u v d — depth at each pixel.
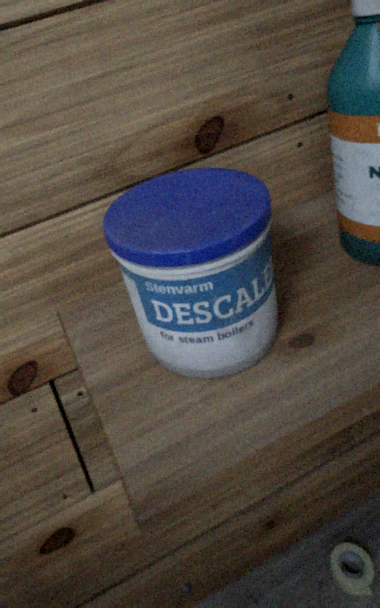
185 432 0.349
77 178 0.494
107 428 0.369
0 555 0.593
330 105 0.433
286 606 0.680
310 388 0.357
